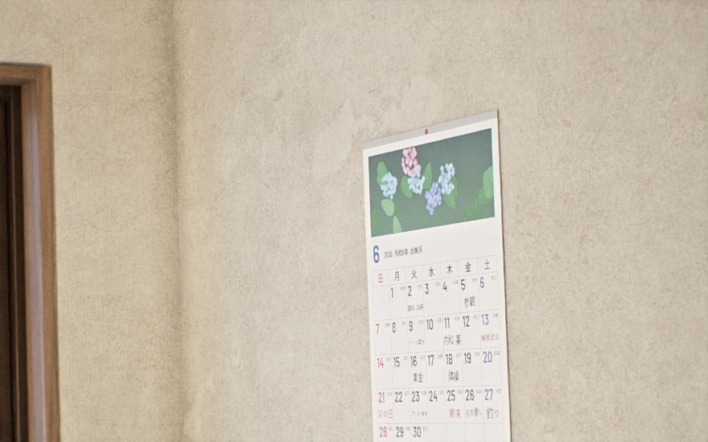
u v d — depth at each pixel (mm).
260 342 3455
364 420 3138
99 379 3651
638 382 2531
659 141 2498
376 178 3103
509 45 2792
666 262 2484
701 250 2425
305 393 3310
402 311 3033
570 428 2658
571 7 2664
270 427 3419
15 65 3610
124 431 3666
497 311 2807
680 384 2458
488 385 2826
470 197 2870
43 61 3650
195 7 3699
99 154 3688
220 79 3603
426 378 2971
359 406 3152
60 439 3604
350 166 3184
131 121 3725
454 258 2906
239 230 3530
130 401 3677
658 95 2501
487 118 2834
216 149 3615
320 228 3269
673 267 2472
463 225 2886
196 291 3684
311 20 3303
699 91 2431
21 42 3632
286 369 3369
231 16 3566
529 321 2744
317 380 3274
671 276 2475
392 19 3073
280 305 3391
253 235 3482
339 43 3219
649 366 2512
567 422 2664
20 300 3664
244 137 3516
